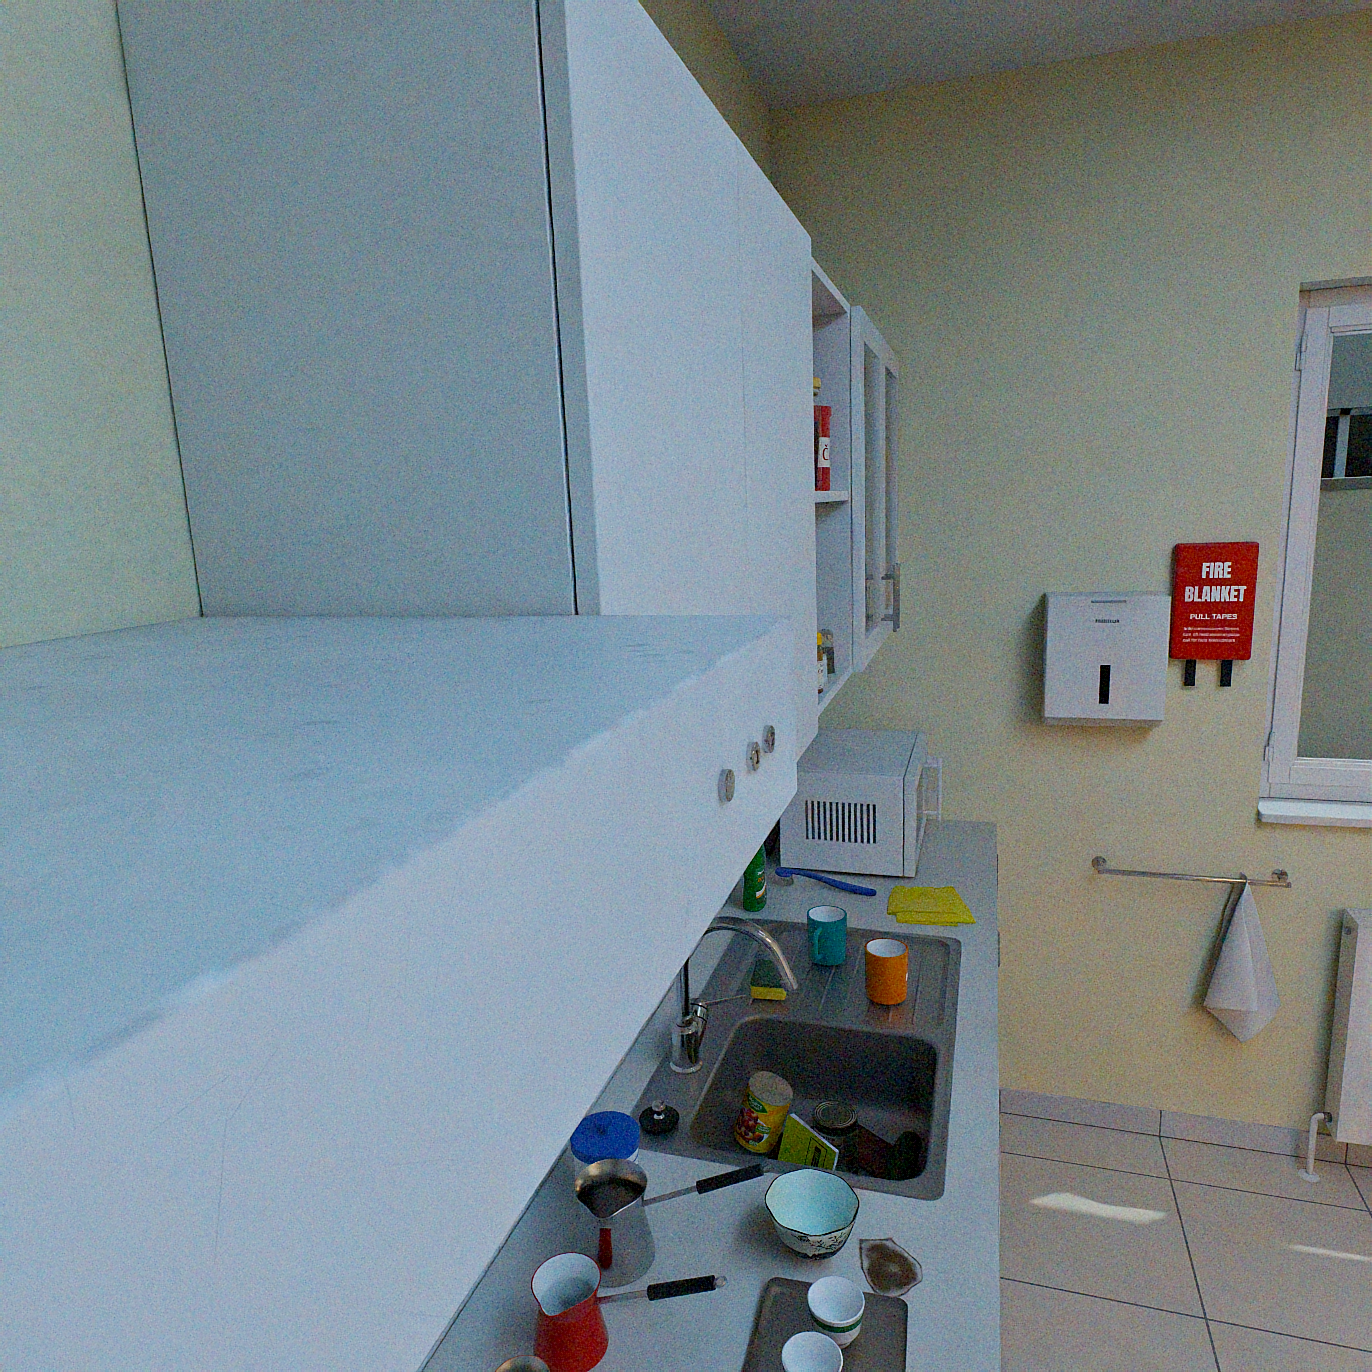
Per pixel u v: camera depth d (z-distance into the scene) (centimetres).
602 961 29.6
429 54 58.0
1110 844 254.8
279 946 16.1
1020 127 228.2
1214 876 242.7
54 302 60.4
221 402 67.6
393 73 58.9
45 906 17.6
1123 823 252.8
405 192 60.2
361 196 61.2
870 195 241.3
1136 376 231.2
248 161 63.2
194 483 69.7
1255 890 246.0
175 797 24.3
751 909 211.2
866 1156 153.6
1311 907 242.8
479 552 63.7
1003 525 247.2
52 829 22.1
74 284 61.6
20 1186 11.8
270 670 44.2
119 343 64.9
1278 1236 228.9
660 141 70.8
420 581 65.5
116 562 65.0
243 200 63.9
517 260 58.9
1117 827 253.4
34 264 59.1
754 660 47.9
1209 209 219.9
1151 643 230.5
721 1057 156.8
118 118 64.5
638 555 68.2
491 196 58.6
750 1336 104.3
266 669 44.5
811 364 130.3
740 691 45.4
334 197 61.8
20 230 58.2
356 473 65.4
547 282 58.6
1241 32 211.6
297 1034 16.5
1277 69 211.0
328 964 17.3
